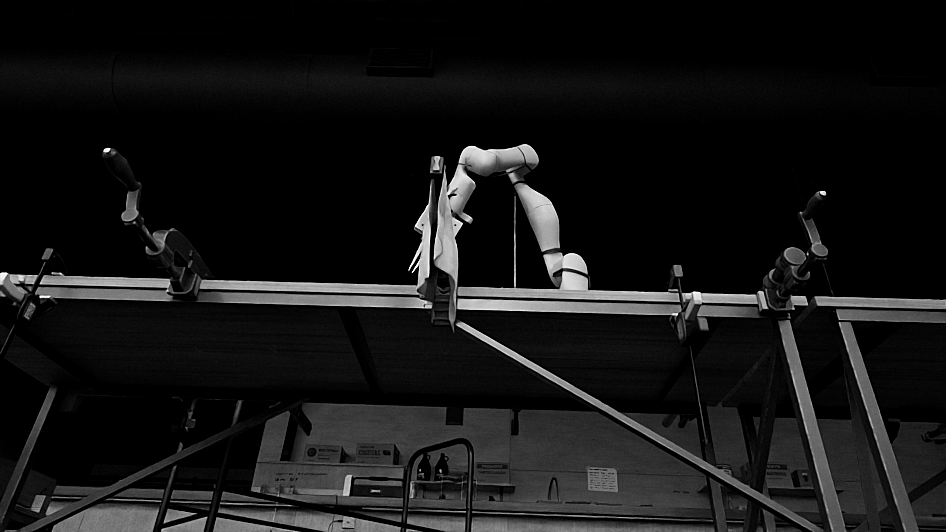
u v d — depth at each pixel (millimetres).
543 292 1472
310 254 7205
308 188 6190
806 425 1307
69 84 3845
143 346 1775
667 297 1462
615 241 6749
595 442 6086
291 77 3809
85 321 1653
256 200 6325
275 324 1628
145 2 4440
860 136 3917
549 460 5994
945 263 5826
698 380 1841
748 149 5466
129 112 3935
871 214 6178
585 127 3915
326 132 5526
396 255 7090
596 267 7155
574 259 1907
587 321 1553
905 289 7321
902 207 6060
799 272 1321
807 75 3758
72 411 2030
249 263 7354
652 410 2001
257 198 6327
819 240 1267
